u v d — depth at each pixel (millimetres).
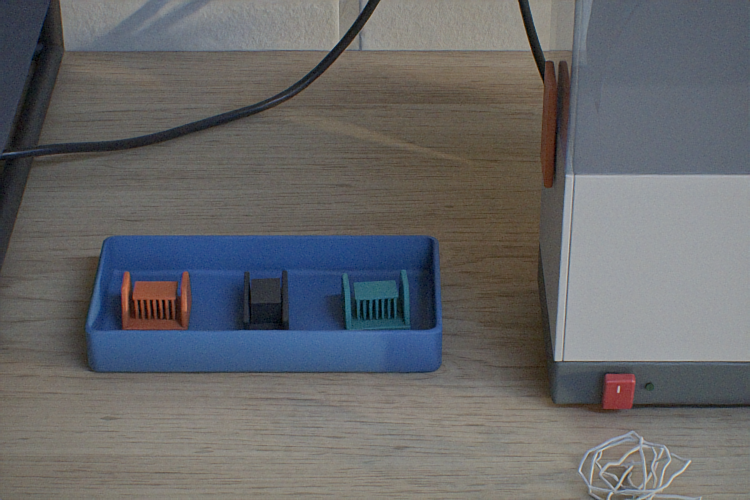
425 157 1108
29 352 955
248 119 1143
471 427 907
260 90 1172
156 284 967
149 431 904
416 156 1108
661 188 846
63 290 999
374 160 1105
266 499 865
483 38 1212
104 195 1074
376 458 888
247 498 865
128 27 1208
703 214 854
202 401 923
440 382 935
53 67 1170
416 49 1216
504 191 1078
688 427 907
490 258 1023
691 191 847
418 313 977
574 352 895
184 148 1116
